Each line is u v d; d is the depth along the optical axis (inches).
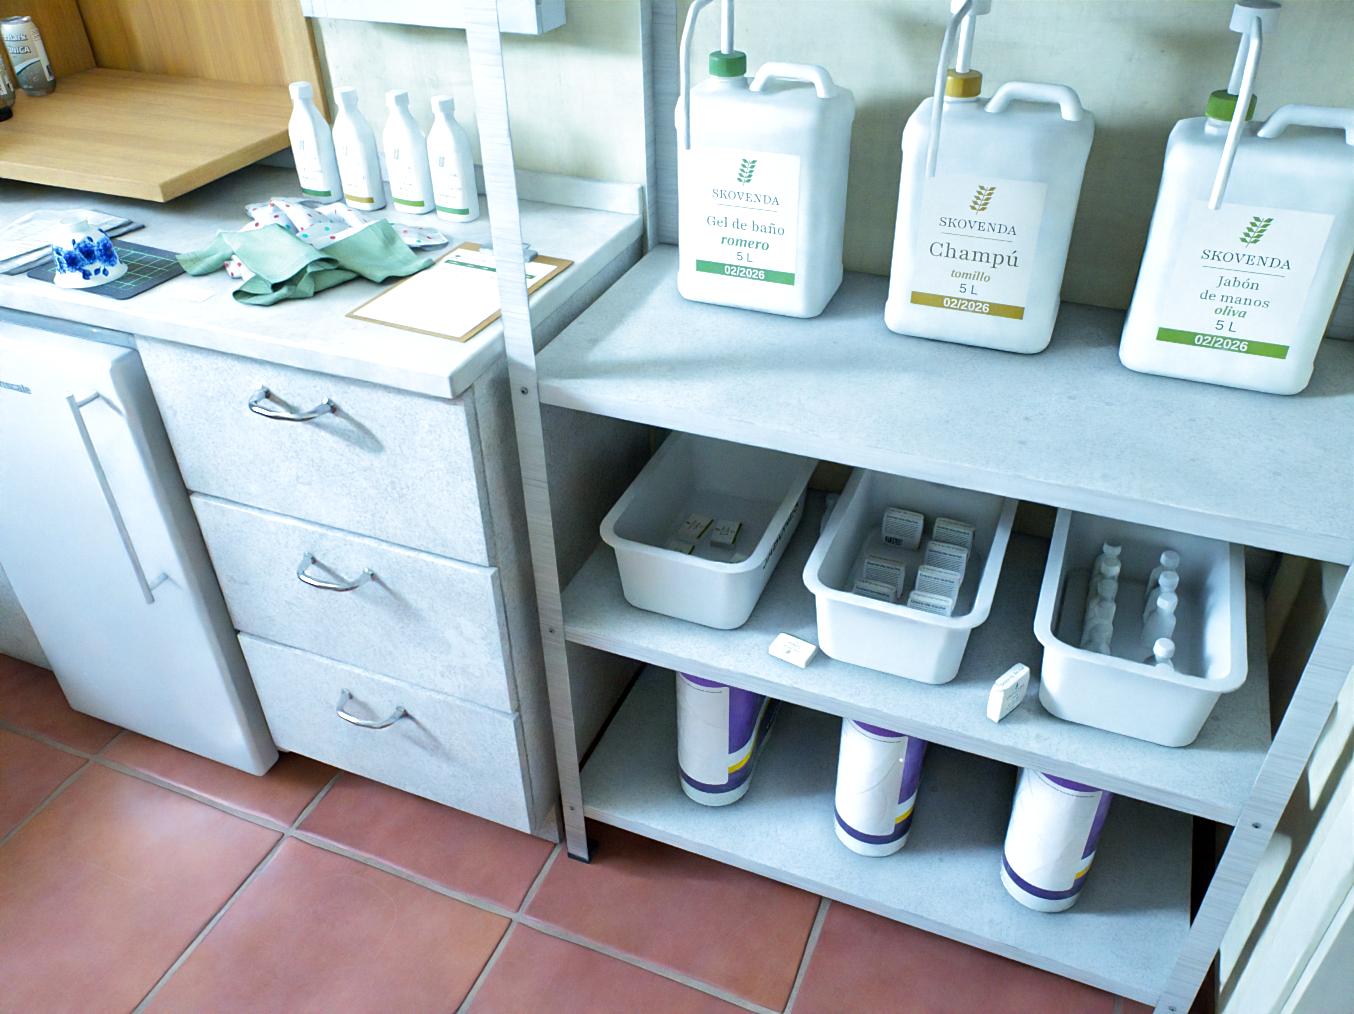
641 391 45.95
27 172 58.71
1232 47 44.41
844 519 54.48
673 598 54.21
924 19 48.29
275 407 50.90
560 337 50.22
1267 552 55.82
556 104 57.47
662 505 59.70
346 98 56.59
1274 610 57.60
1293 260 41.59
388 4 54.70
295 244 51.98
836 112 46.51
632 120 56.31
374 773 65.95
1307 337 43.01
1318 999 41.69
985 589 49.48
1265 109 45.16
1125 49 45.92
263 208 56.84
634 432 64.81
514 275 44.08
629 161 57.66
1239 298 43.11
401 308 49.01
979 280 46.78
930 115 44.66
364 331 47.52
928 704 50.08
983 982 59.62
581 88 56.42
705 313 52.08
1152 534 55.22
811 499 63.67
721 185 48.96
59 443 57.76
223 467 54.97
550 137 58.68
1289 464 40.64
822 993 59.23
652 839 67.70
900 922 62.71
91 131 63.28
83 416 55.58
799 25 50.49
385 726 60.01
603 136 57.44
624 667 71.90
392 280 51.99
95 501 59.52
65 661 71.49
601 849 67.14
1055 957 54.85
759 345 49.25
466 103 59.52
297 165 60.04
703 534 60.04
